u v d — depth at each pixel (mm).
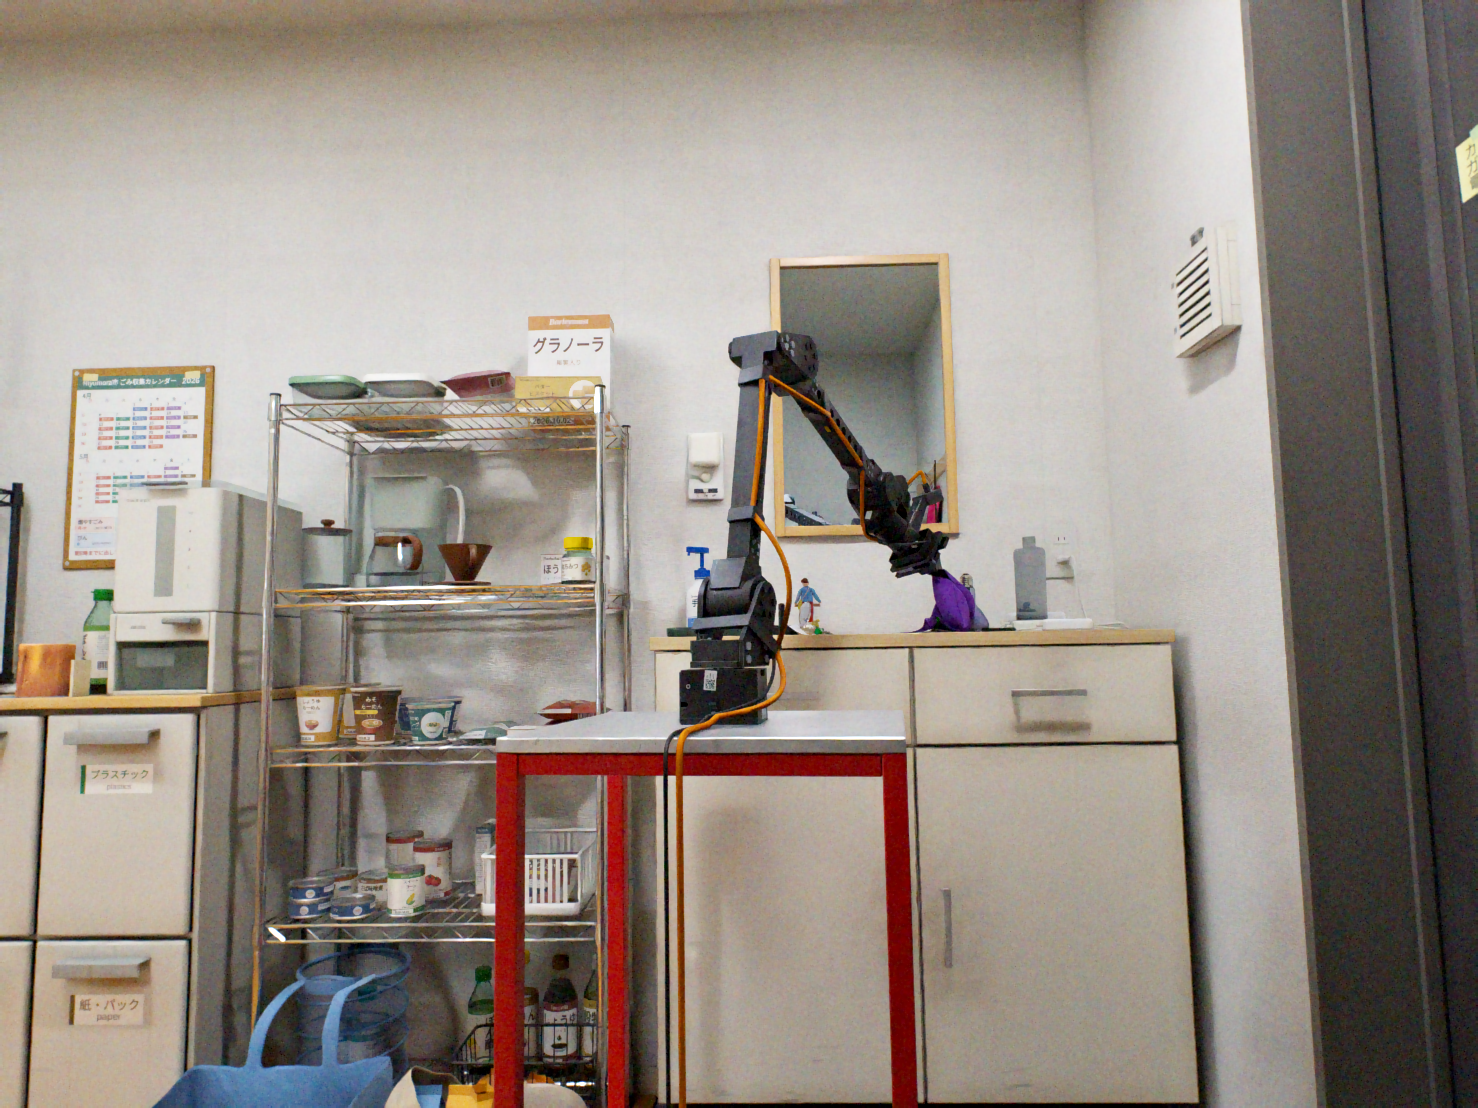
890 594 2102
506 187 2221
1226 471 1564
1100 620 2081
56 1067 1657
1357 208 1415
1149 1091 1629
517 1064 998
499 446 2163
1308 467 1382
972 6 2224
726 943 1676
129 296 2227
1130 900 1660
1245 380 1497
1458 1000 1273
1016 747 1691
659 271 2189
